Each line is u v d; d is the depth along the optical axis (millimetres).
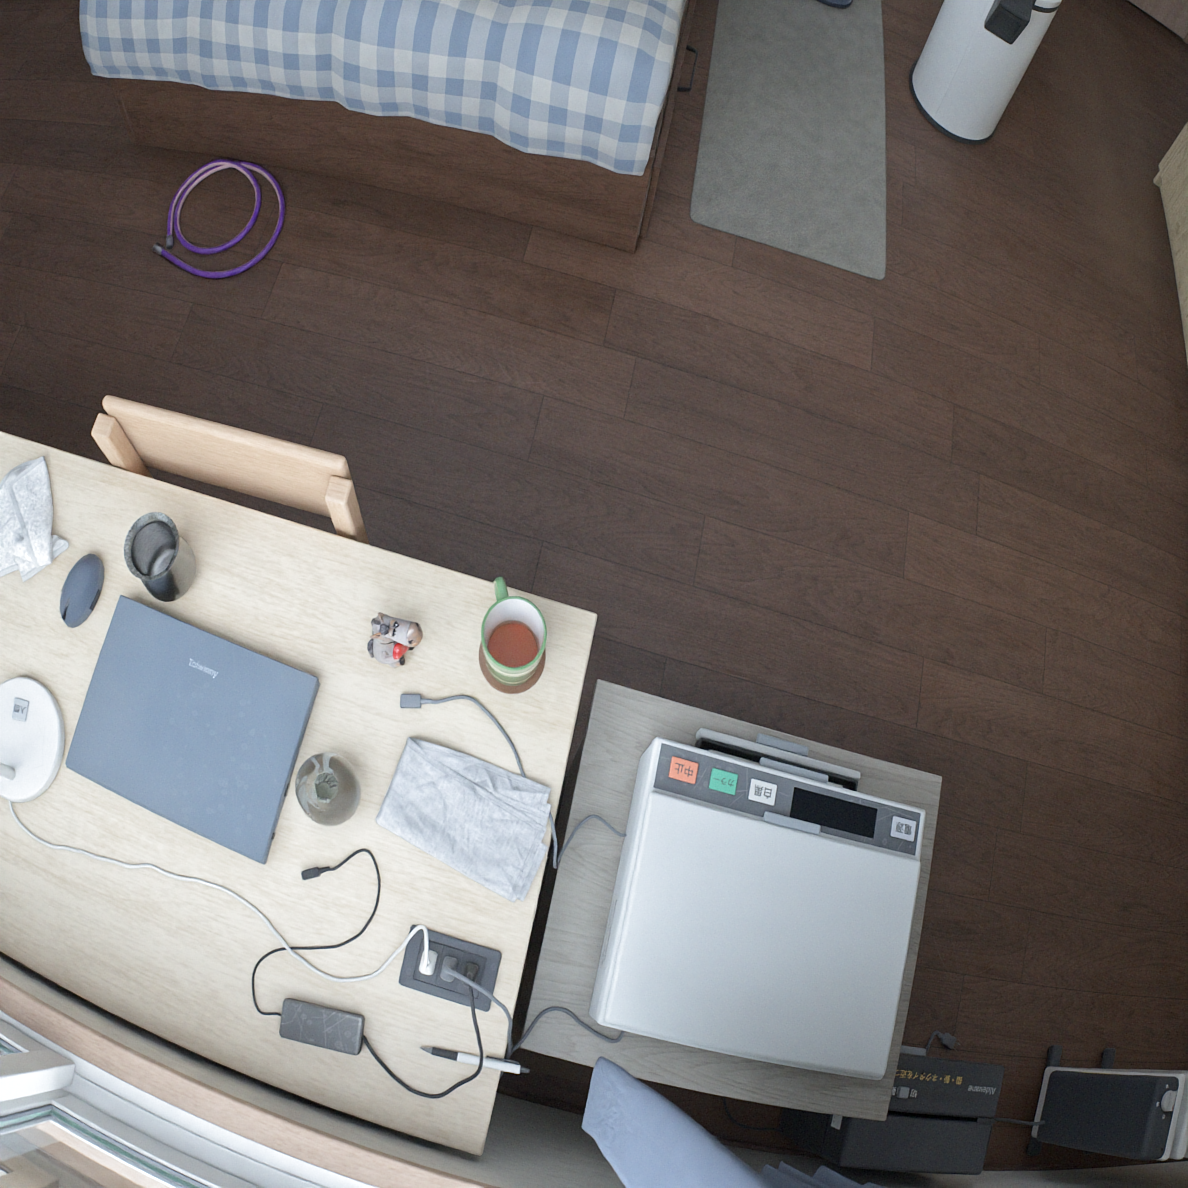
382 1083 1086
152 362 2128
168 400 2102
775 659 2037
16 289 2165
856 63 2587
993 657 2078
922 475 2196
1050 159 2577
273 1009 1100
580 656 1261
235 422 2098
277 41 1817
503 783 1201
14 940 1083
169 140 2282
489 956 1137
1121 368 2363
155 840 1146
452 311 2219
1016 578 2141
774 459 2173
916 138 2522
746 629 2051
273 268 2222
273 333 2170
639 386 2198
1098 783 2009
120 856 1134
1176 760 2040
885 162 2476
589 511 2101
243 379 2131
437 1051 1094
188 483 2048
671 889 1152
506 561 2053
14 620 1208
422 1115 1078
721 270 2312
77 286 2176
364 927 1137
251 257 2227
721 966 1129
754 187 2395
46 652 1201
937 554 2140
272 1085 1074
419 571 1277
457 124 1946
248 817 1142
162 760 1152
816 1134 1540
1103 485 2242
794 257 2345
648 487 2128
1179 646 2131
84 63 2408
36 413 2069
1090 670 2089
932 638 2079
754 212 2370
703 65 2522
